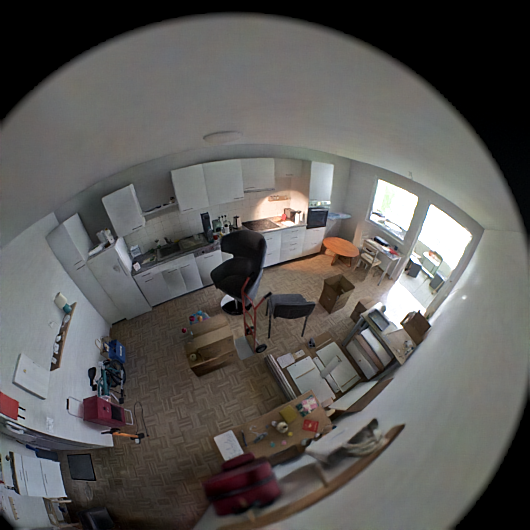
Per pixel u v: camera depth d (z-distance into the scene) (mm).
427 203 1337
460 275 1189
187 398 2027
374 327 1563
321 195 2491
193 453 1582
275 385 2036
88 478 1150
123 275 2284
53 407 934
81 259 1789
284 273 3346
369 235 3166
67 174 429
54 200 777
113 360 2059
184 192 2025
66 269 1736
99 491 1061
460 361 275
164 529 864
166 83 113
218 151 1904
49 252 1370
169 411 1923
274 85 163
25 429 489
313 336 2404
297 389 1959
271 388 2019
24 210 364
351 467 372
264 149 2043
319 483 417
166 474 1397
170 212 2429
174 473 1412
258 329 2586
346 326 2433
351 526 114
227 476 454
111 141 364
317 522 190
